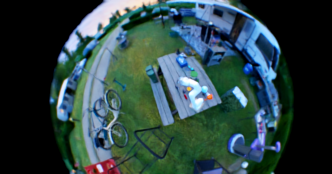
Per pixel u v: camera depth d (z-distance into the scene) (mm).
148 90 2289
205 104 1294
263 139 616
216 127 1839
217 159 1581
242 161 1361
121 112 2066
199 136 1832
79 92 3148
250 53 1583
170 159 1736
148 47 2904
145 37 3309
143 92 2281
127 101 2261
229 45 2395
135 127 2037
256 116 1113
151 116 2079
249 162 1244
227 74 2186
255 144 732
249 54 1667
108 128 1339
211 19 2172
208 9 1568
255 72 1853
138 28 4170
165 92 2219
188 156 1715
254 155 589
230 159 1502
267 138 1262
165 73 1526
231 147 1447
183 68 1522
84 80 3347
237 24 1186
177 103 1344
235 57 2395
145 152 1831
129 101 2264
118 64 2867
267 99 1240
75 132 2247
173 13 3126
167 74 1515
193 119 1960
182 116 1281
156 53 2715
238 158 1444
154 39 3091
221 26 2047
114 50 3471
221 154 1602
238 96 1172
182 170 1606
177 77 1475
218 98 1595
